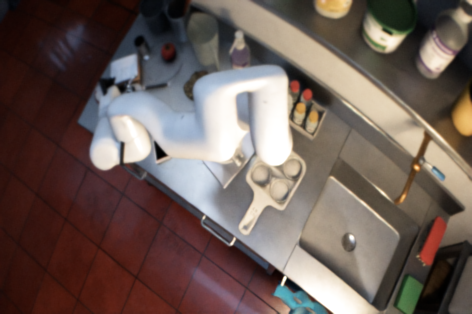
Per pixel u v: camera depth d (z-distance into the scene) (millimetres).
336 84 1000
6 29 1879
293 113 1110
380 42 559
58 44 1907
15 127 1927
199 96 551
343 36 589
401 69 594
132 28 1102
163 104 636
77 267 1985
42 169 1949
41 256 1975
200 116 573
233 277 2009
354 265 1340
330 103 1093
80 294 1993
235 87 551
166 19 1072
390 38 537
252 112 611
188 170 1134
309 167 1142
